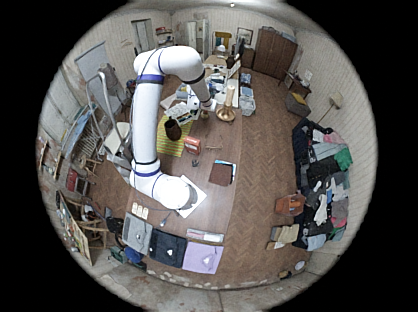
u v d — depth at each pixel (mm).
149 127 397
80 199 1036
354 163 508
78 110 1028
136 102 334
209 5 1078
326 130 1223
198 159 861
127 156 776
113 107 1948
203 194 735
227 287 669
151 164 479
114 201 1284
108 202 1255
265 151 1747
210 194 744
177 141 928
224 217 669
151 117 385
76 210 810
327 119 1310
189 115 1064
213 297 448
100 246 615
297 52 1712
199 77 370
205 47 2947
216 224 646
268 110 2237
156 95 356
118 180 1458
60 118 534
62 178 633
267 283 583
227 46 2999
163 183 487
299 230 907
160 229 604
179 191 474
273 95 2595
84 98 984
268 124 2030
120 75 1731
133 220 602
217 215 676
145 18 904
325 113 1354
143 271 739
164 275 774
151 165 477
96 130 1563
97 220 939
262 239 1105
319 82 1293
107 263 410
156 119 417
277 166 1623
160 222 635
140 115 356
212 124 1017
